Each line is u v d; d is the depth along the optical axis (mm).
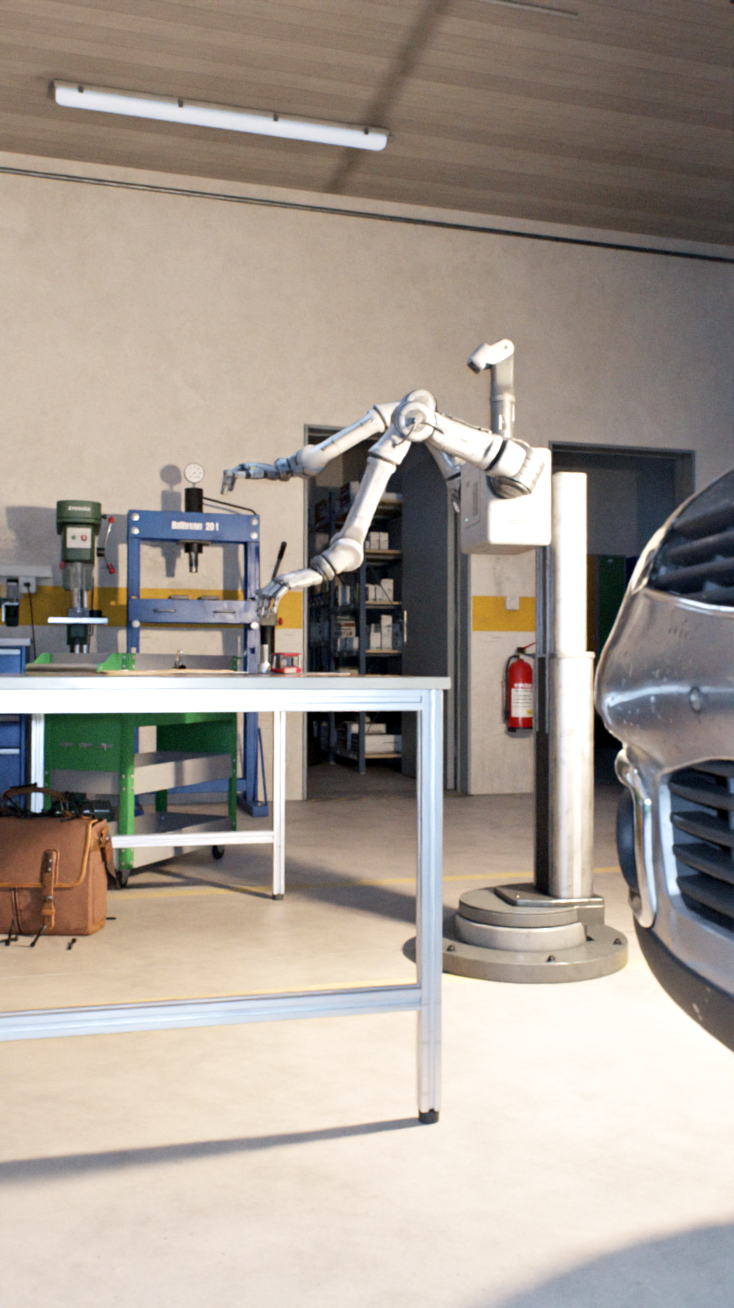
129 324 5710
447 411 6203
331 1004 1683
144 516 5316
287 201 5963
